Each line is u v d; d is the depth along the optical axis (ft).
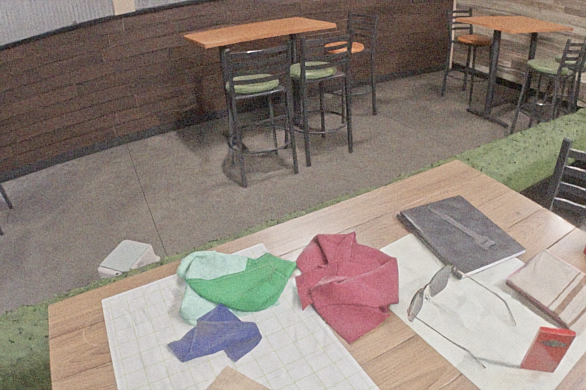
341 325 2.122
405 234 2.764
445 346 1.947
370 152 11.423
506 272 2.355
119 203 9.891
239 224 8.825
